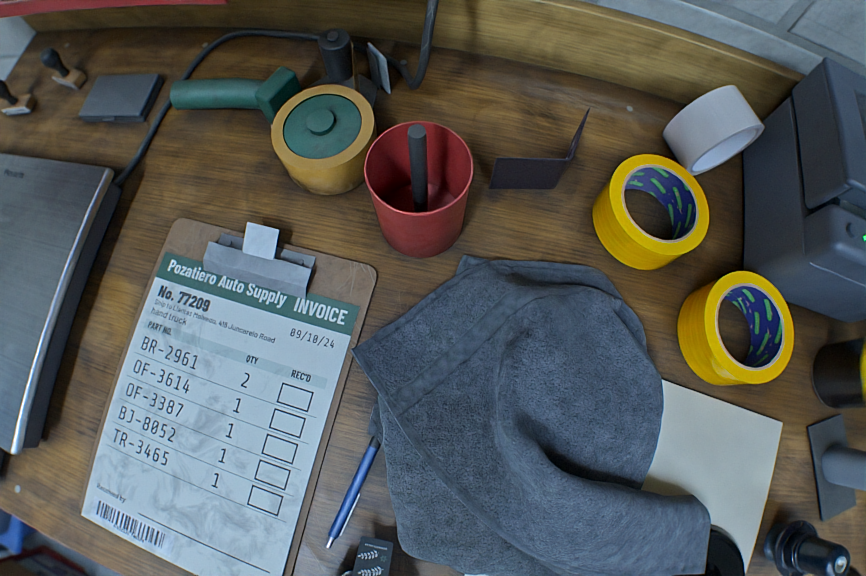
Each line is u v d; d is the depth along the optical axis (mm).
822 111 294
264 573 308
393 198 403
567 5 369
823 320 378
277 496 329
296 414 349
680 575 301
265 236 373
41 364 317
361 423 352
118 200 397
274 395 353
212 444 340
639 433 305
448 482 307
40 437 328
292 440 343
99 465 330
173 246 390
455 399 340
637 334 353
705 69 389
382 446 332
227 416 347
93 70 461
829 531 319
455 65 454
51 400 348
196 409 348
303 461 338
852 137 267
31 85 460
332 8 427
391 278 386
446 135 322
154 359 359
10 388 302
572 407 304
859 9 272
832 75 285
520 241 397
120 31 480
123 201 407
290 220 401
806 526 300
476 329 352
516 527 293
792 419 351
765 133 381
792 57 354
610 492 273
